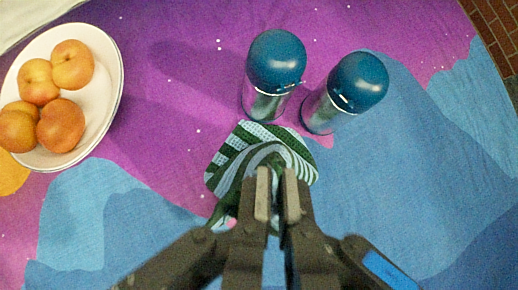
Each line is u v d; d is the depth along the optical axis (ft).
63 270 1.266
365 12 1.554
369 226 1.377
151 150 1.380
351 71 0.829
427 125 1.471
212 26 1.487
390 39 1.537
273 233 0.506
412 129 1.462
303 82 1.464
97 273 1.278
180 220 1.341
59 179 1.334
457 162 1.452
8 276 1.231
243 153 0.971
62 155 1.224
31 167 1.118
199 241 0.285
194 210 1.351
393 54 1.522
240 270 0.243
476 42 1.594
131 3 1.492
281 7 1.525
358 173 1.412
